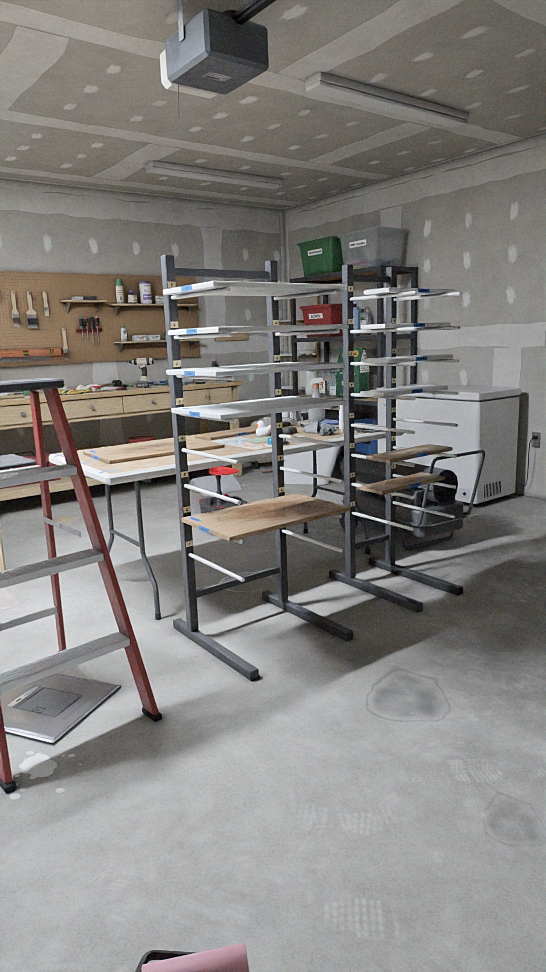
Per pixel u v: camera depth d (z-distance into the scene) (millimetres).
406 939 1386
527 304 4792
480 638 2734
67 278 5551
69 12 2626
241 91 3526
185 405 5687
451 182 5140
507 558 3682
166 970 559
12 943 1411
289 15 2716
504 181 4781
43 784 1921
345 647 2698
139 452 3119
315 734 2114
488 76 3445
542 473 4915
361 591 3284
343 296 3061
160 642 2805
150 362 5617
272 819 1747
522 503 4838
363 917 1442
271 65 3206
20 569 2055
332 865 1587
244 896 1508
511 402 4780
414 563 3657
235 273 2666
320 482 5699
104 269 5757
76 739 2135
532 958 1334
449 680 2412
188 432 6530
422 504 3671
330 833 1690
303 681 2443
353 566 3350
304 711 2247
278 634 2840
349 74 3351
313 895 1504
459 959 1338
